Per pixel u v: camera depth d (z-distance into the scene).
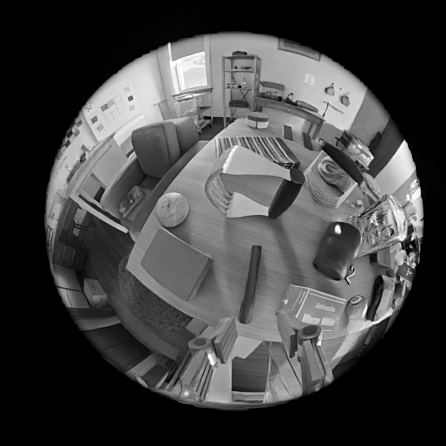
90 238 0.886
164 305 0.709
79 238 0.684
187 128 0.456
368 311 0.100
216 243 0.203
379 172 0.678
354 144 0.748
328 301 0.104
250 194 0.244
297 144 0.349
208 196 0.181
